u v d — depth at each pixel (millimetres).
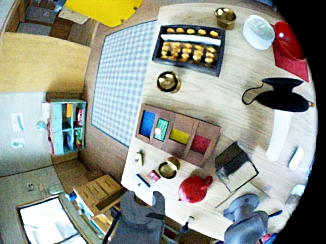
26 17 1426
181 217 285
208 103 230
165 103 310
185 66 235
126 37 1283
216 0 415
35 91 1416
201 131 236
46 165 1998
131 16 1175
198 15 184
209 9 152
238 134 182
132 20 1177
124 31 1293
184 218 277
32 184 1360
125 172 454
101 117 1802
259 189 116
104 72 1656
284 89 50
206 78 224
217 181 216
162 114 303
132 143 409
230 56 167
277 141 82
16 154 1337
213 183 224
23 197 994
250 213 86
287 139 73
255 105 145
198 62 208
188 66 225
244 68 149
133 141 405
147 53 1115
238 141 182
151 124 342
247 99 159
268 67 97
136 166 408
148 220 102
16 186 1084
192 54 234
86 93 2116
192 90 254
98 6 874
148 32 1054
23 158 1484
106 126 1732
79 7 818
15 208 690
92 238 916
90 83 1983
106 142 1791
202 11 170
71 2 679
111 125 1645
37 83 1397
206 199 232
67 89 1931
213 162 228
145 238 77
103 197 1306
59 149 1837
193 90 252
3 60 698
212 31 163
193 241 804
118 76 1453
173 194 310
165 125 299
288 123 55
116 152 1648
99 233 950
